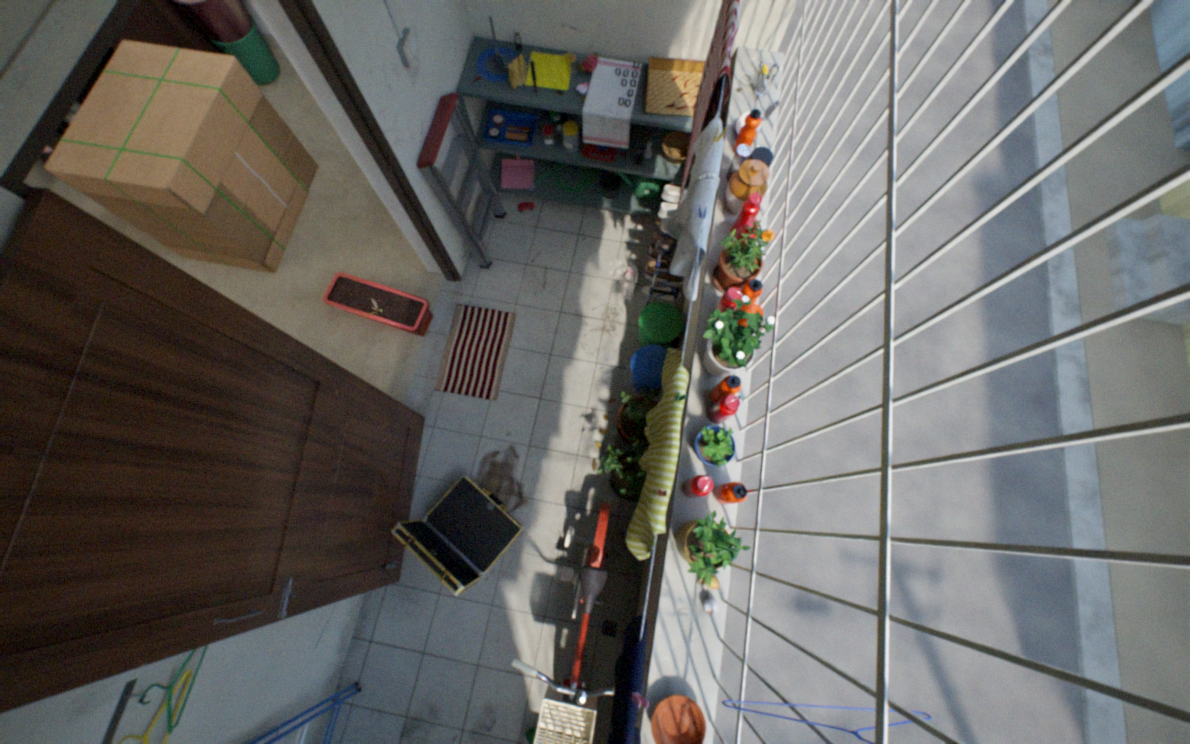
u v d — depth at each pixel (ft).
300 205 10.612
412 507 8.855
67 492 3.041
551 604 8.396
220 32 10.285
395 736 7.817
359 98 5.748
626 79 8.219
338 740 7.796
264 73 11.426
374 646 8.192
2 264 2.687
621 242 10.489
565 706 6.567
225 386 4.287
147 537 3.607
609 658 8.159
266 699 6.152
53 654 2.998
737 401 5.334
